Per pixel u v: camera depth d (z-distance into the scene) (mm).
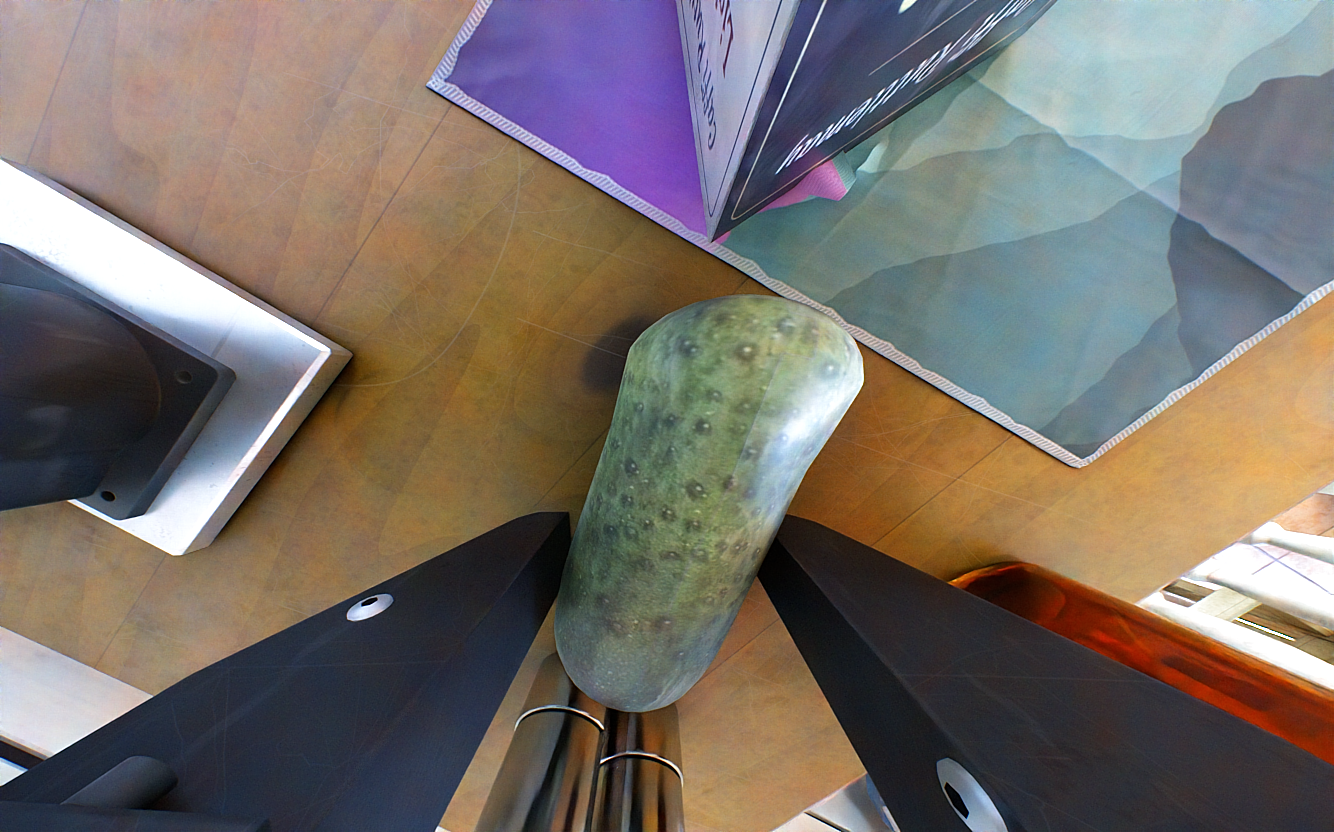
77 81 92
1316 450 94
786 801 134
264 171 94
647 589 60
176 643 134
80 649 138
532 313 99
